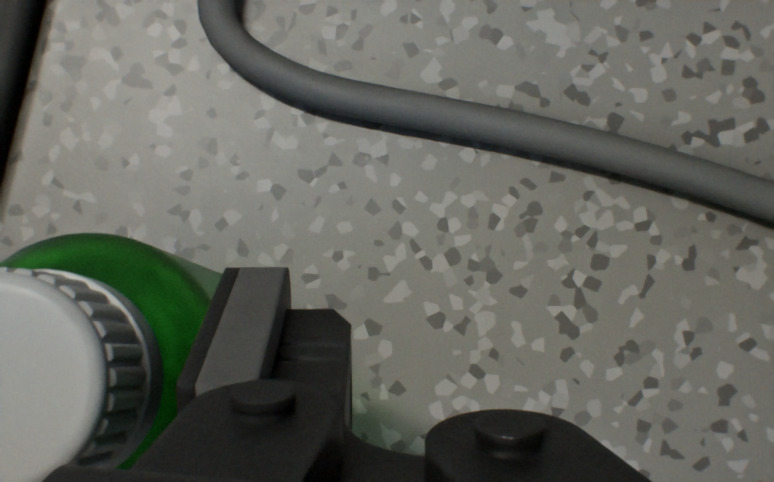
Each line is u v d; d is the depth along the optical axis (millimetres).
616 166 193
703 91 199
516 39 200
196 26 202
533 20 201
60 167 200
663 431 194
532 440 87
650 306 196
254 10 202
